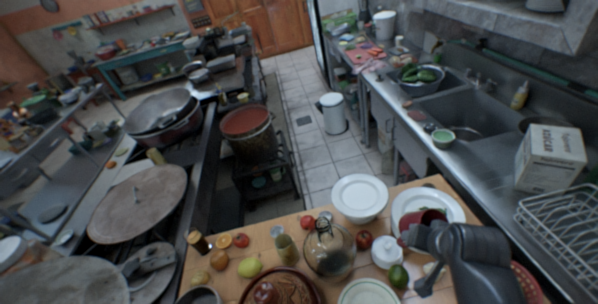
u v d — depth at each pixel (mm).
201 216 1486
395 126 1694
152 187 1501
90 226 1383
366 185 1046
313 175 2600
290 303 770
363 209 959
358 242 959
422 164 1470
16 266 2194
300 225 1077
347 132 3012
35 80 5260
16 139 2474
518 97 1342
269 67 5150
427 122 1412
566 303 748
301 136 3146
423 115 1506
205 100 2433
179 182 1500
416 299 817
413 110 1577
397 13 2487
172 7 5164
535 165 927
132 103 5303
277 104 3896
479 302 301
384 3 2696
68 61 5472
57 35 5118
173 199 1401
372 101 2059
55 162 4027
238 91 2431
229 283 991
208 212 1595
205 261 1087
